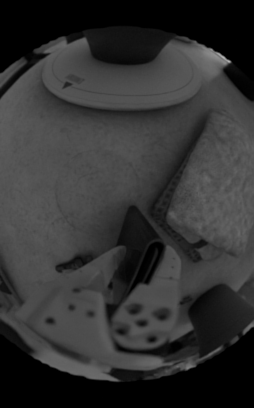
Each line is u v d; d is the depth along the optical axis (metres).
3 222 0.178
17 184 0.170
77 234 0.190
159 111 0.168
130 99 0.138
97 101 0.136
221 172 0.130
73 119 0.162
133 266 0.096
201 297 0.227
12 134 0.155
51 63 0.110
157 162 0.181
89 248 0.194
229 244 0.141
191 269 0.216
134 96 0.137
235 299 0.161
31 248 0.189
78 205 0.183
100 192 0.182
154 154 0.178
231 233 0.141
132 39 0.059
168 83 0.135
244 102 0.164
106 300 0.215
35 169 0.170
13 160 0.163
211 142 0.138
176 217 0.140
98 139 0.170
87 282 0.071
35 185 0.174
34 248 0.189
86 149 0.171
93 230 0.190
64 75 0.122
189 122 0.173
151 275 0.090
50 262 0.195
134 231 0.123
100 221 0.189
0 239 0.182
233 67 0.080
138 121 0.169
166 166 0.182
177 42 0.121
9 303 0.193
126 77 0.131
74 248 0.193
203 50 0.121
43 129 0.160
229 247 0.142
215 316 0.155
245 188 0.138
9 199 0.173
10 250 0.187
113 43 0.070
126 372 0.065
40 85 0.141
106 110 0.163
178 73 0.130
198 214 0.134
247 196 0.141
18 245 0.186
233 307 0.143
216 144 0.135
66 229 0.187
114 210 0.187
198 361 0.425
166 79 0.133
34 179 0.172
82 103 0.137
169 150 0.179
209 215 0.136
